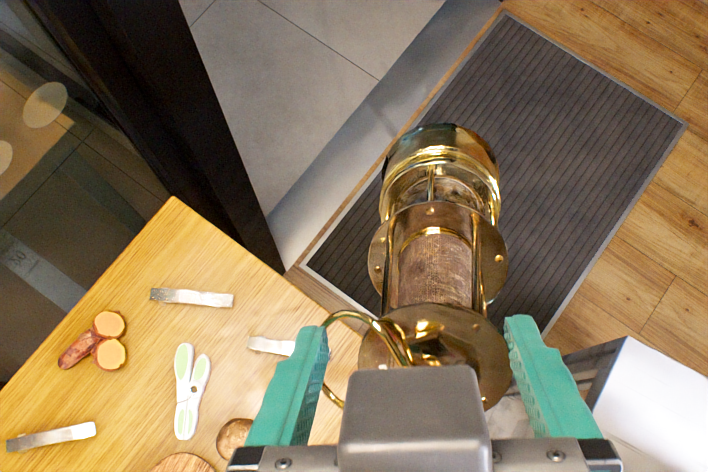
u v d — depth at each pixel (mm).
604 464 173
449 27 1811
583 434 187
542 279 1622
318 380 257
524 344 248
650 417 750
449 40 1800
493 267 347
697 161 1710
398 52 1795
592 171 1698
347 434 140
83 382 717
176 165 856
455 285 302
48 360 723
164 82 650
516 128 1730
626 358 768
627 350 770
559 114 1741
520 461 162
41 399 712
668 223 1665
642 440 743
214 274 749
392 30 1813
